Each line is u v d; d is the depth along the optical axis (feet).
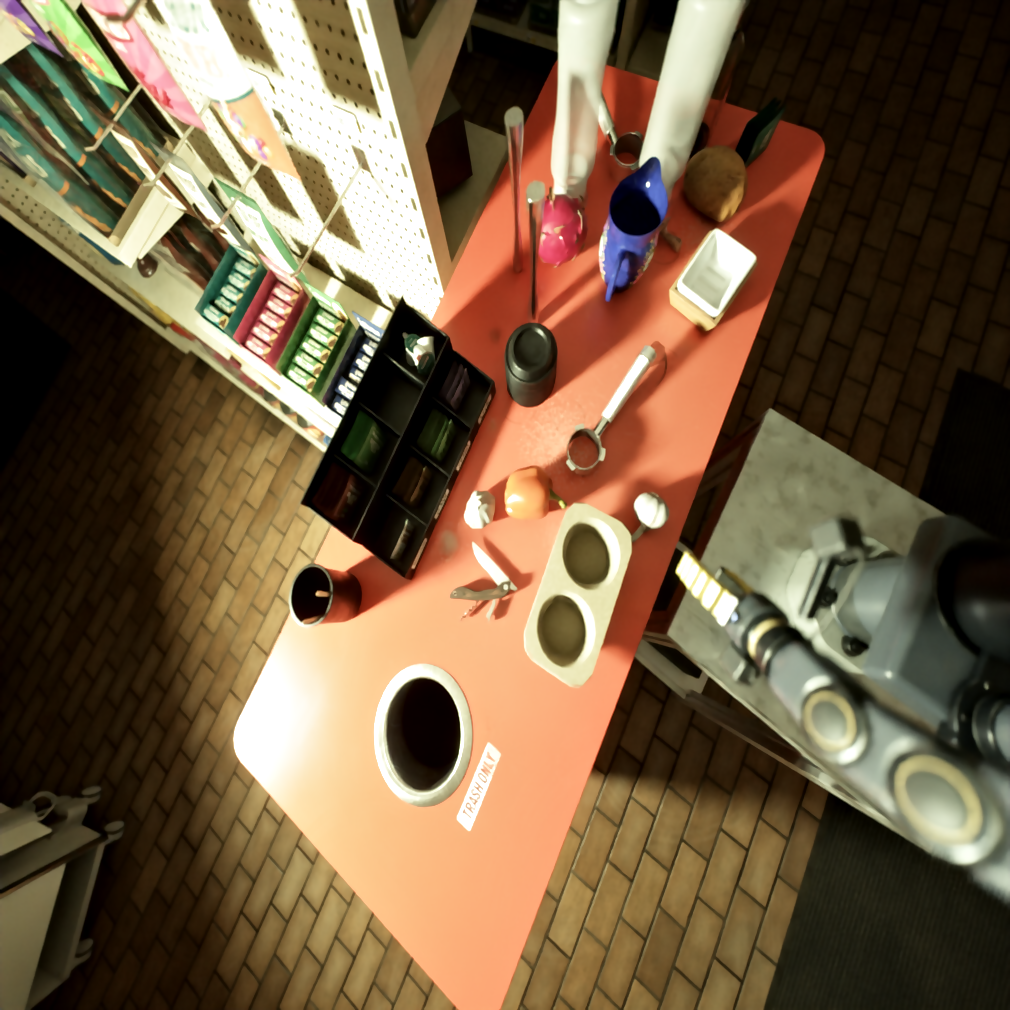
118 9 1.434
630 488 1.959
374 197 2.301
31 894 4.076
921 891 3.604
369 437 1.874
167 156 2.376
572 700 1.826
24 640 5.907
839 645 1.636
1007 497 4.052
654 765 4.173
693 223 2.166
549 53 5.885
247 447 5.848
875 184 4.920
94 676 5.578
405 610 2.045
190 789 5.021
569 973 3.966
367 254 2.920
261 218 2.224
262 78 2.043
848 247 4.833
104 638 5.666
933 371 4.408
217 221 2.633
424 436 2.044
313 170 2.465
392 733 2.037
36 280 7.396
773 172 2.139
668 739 4.195
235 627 5.334
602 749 4.287
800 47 5.467
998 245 4.534
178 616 5.520
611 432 2.029
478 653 1.940
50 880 4.235
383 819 1.874
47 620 5.901
